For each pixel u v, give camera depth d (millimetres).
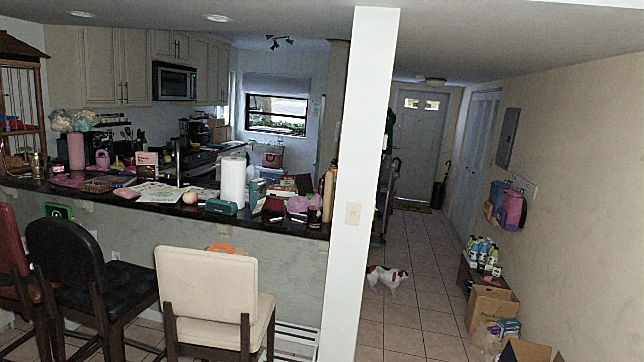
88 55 2690
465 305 3019
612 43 1528
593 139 1912
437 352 2398
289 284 2171
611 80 1810
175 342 1297
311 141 6207
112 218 2329
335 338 1754
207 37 4444
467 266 3043
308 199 2075
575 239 1961
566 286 1983
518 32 1539
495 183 2969
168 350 1301
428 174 6057
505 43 1807
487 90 4218
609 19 1189
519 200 2593
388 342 2460
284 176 2677
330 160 4638
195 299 1218
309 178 2440
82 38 2613
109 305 1436
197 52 4245
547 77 2578
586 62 2071
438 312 2880
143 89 3379
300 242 2091
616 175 1684
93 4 1758
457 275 3347
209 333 1338
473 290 2655
